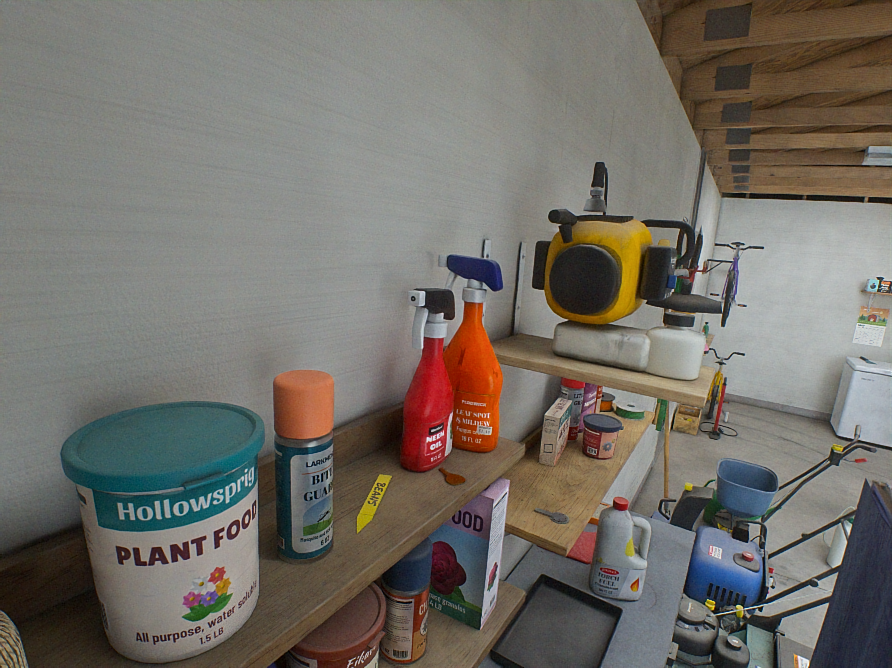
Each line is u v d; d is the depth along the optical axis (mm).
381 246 618
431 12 618
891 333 4985
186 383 424
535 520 881
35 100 297
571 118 1101
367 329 622
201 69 385
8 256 300
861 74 1857
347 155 541
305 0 456
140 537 275
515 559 1308
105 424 328
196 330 424
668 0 1629
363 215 580
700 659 1799
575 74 1078
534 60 892
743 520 2627
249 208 448
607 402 1506
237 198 436
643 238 773
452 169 724
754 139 3076
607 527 1162
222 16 391
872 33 1409
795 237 5373
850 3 1830
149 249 378
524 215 970
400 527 476
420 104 633
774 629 1915
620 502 1169
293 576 395
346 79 519
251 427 344
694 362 724
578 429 1264
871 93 3063
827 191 4712
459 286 801
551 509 922
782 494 3626
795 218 5346
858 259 5065
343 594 388
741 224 5666
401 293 670
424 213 683
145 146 361
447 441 622
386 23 554
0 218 293
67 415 346
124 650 298
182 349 416
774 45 2010
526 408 1170
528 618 1111
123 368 376
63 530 355
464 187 761
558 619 1113
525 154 927
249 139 435
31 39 288
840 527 2704
